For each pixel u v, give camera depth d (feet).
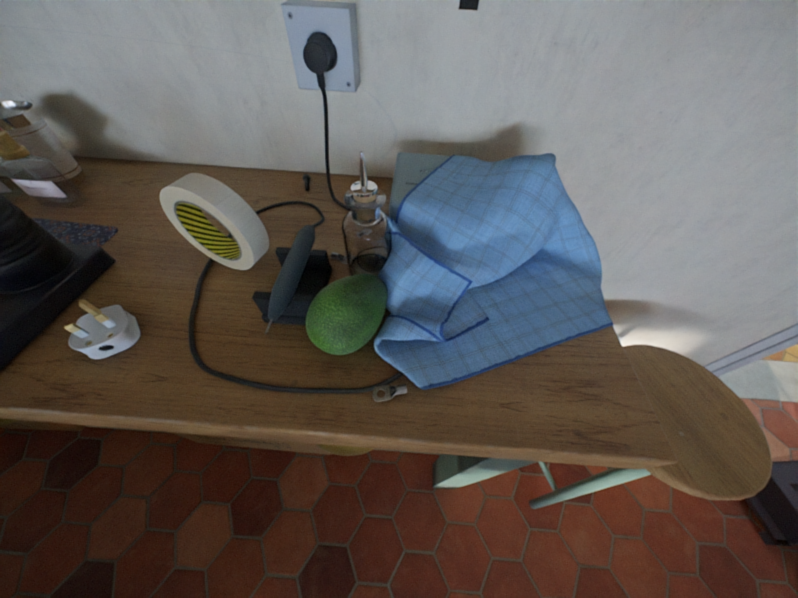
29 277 0.946
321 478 3.205
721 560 2.891
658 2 1.069
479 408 0.859
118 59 1.322
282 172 1.677
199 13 1.177
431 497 3.132
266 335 0.989
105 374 0.882
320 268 1.121
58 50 1.309
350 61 1.152
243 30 1.211
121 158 1.717
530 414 0.853
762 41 1.134
